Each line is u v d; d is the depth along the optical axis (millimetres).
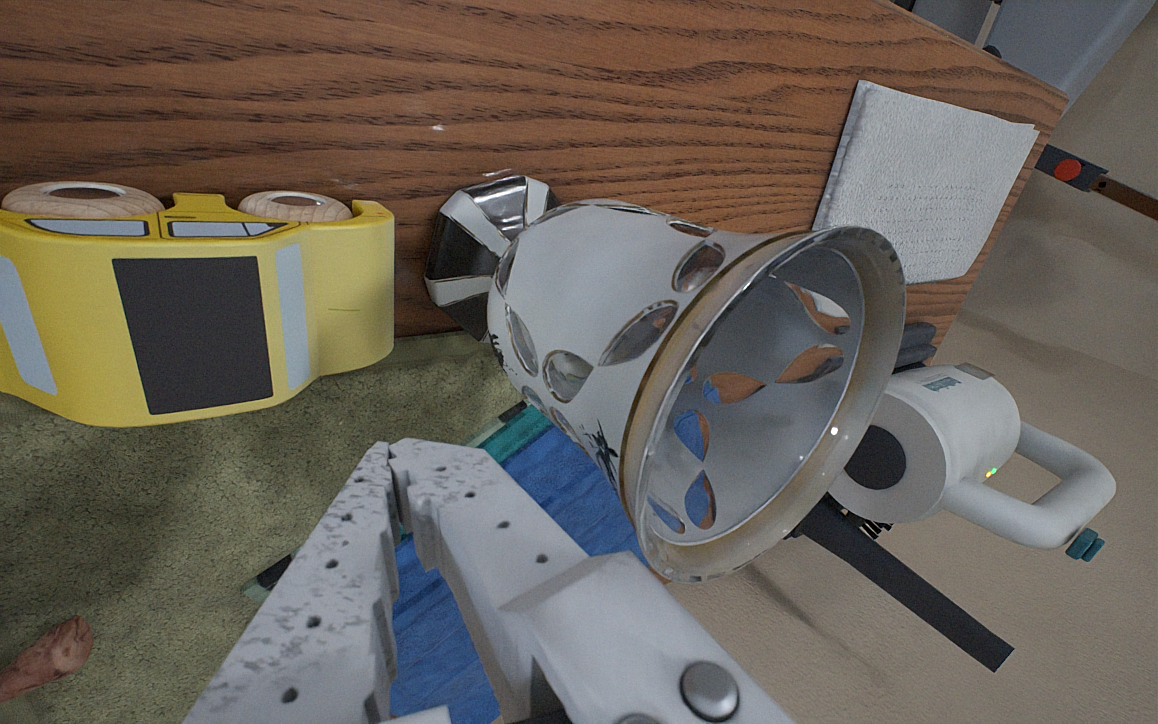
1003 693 456
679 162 252
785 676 434
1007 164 431
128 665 209
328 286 153
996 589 567
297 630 71
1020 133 418
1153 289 1308
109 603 194
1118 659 512
